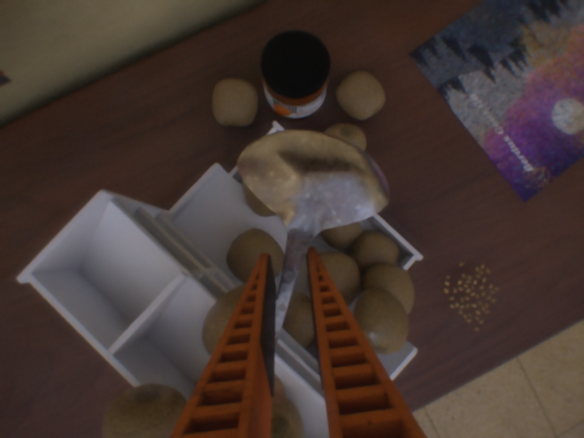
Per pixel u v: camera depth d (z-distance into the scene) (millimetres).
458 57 467
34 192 449
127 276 274
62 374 433
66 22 378
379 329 304
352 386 115
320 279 172
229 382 117
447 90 463
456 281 447
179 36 481
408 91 464
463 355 440
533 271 449
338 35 468
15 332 436
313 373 291
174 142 455
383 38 469
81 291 270
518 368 1282
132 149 454
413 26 470
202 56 464
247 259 351
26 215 447
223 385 116
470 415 1268
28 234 445
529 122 462
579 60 469
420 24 471
